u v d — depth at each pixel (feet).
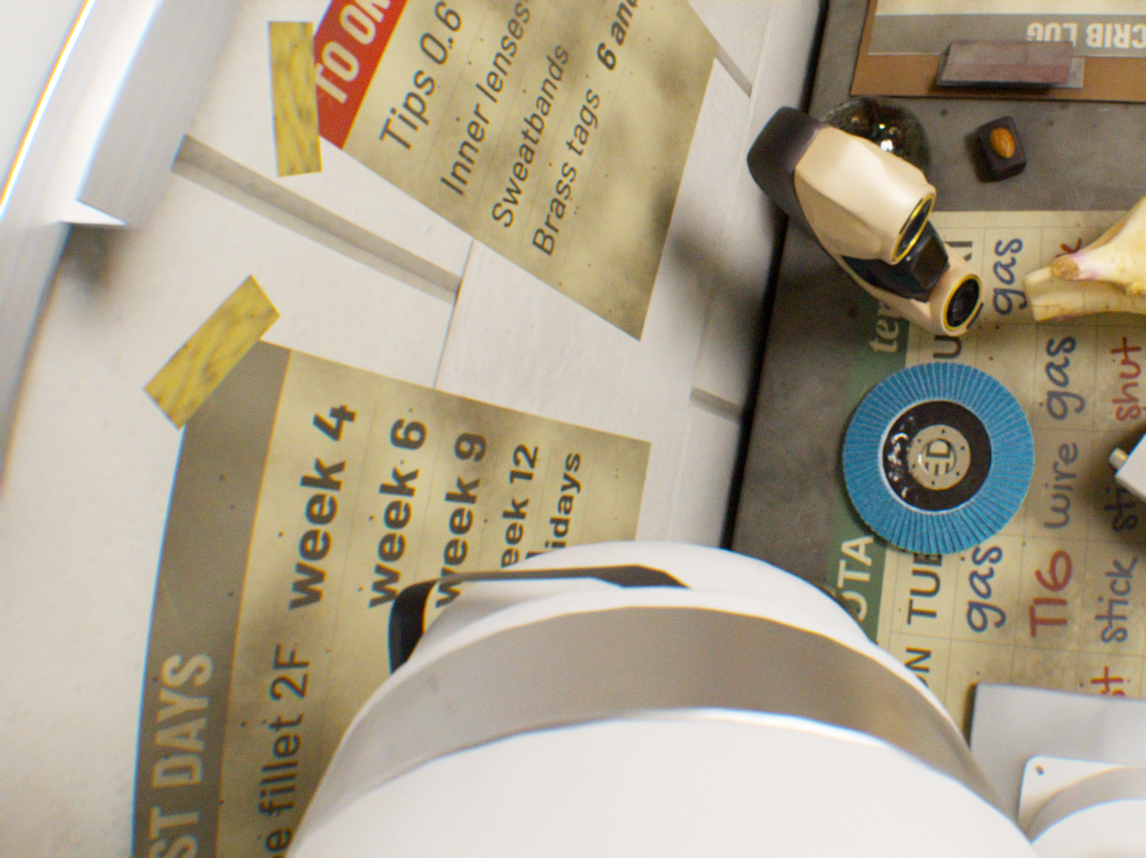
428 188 1.014
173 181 0.695
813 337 1.840
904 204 1.202
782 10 2.026
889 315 1.804
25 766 0.493
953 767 0.224
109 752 0.577
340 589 0.870
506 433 1.158
